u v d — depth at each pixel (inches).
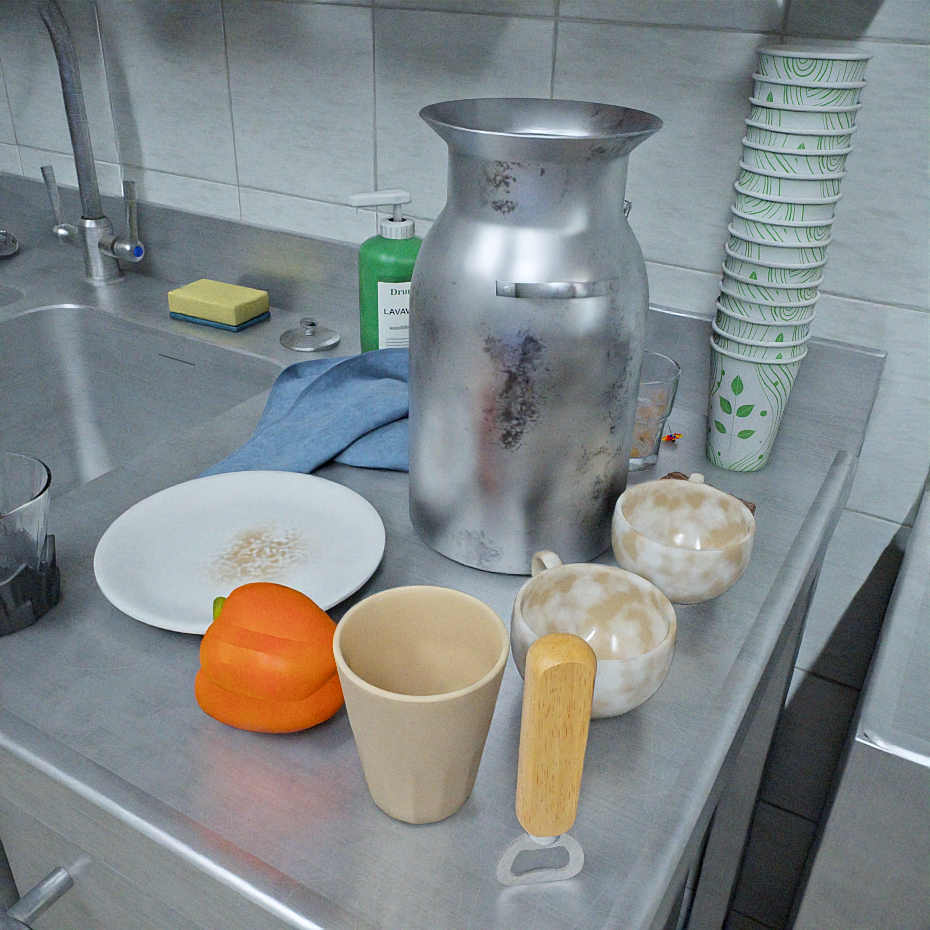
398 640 18.87
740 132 31.02
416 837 18.05
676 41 30.86
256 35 39.26
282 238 42.26
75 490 29.06
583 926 16.50
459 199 22.42
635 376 24.29
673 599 23.77
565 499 24.41
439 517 25.56
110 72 44.39
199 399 42.07
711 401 31.07
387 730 16.50
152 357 42.64
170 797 18.72
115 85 44.58
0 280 46.67
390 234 35.39
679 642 23.47
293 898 16.74
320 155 40.15
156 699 21.13
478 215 22.07
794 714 39.61
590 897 17.01
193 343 40.89
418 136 37.30
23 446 44.46
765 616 24.42
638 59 31.72
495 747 20.17
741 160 27.72
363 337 37.52
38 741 19.83
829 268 31.37
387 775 17.42
